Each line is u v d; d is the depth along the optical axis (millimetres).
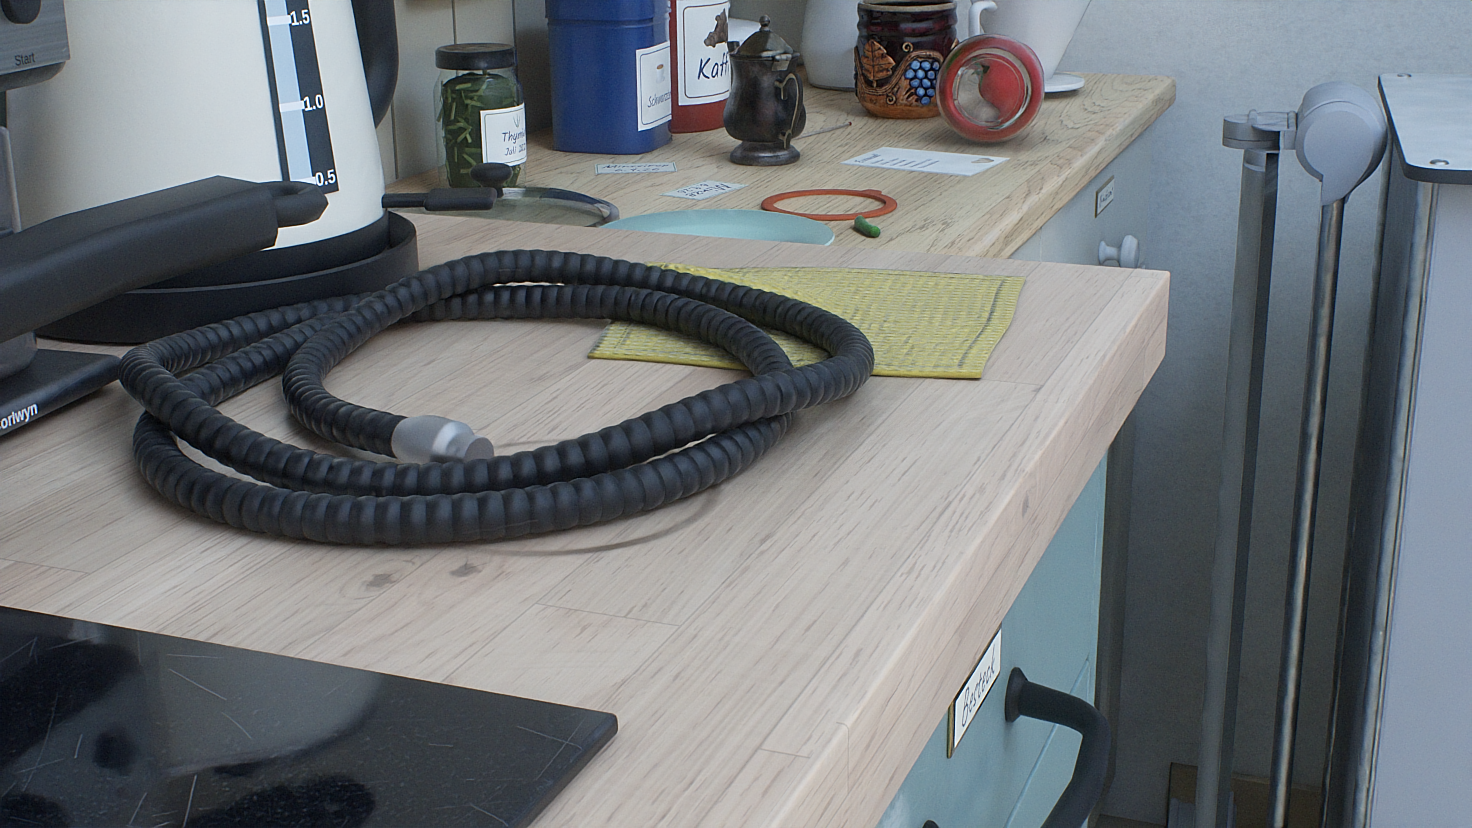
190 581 518
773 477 591
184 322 738
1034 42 1673
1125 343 744
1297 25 1807
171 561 532
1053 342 731
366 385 689
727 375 695
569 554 533
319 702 435
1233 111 1853
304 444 627
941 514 559
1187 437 1969
